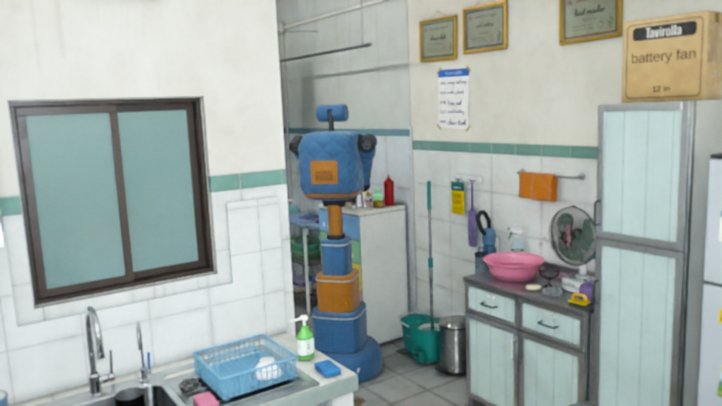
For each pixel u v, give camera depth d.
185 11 2.403
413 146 4.557
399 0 4.487
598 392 2.954
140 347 2.183
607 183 2.782
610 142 2.744
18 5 2.083
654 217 2.614
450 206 4.297
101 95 2.262
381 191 4.952
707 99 2.545
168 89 2.398
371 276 4.579
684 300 2.565
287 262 2.779
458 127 4.138
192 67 2.442
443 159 4.299
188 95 2.445
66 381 2.288
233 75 2.542
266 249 2.702
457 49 4.058
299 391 2.198
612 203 2.773
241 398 2.176
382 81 4.776
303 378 2.303
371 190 5.068
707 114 2.510
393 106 4.699
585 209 3.381
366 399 3.853
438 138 4.320
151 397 2.303
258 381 2.264
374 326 4.646
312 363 2.442
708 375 2.263
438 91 4.256
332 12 5.217
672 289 2.586
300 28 5.729
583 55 3.279
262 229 2.680
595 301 2.905
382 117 4.833
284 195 2.734
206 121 2.498
